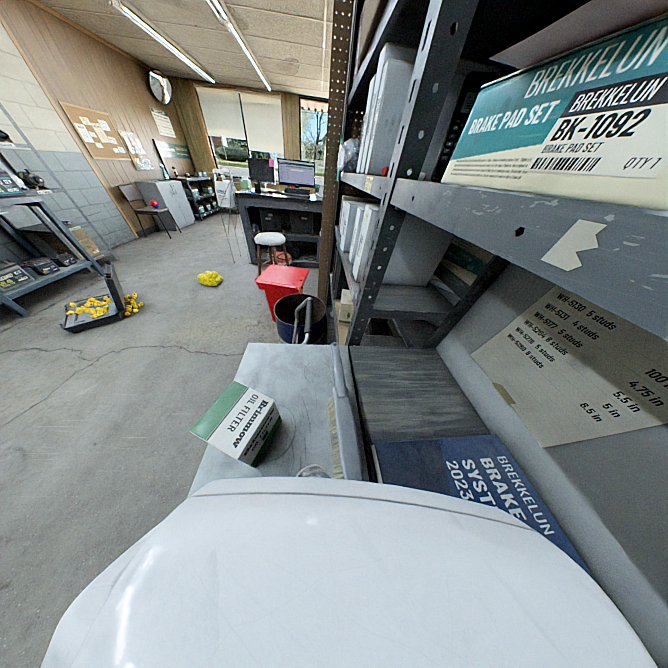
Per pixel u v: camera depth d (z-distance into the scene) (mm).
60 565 671
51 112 2139
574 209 75
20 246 1959
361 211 520
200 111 4082
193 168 4723
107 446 972
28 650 539
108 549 714
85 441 978
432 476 283
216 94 3933
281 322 1134
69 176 2339
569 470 252
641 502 192
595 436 230
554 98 100
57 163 2219
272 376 427
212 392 1261
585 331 244
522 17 296
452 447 317
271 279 1540
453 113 346
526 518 252
